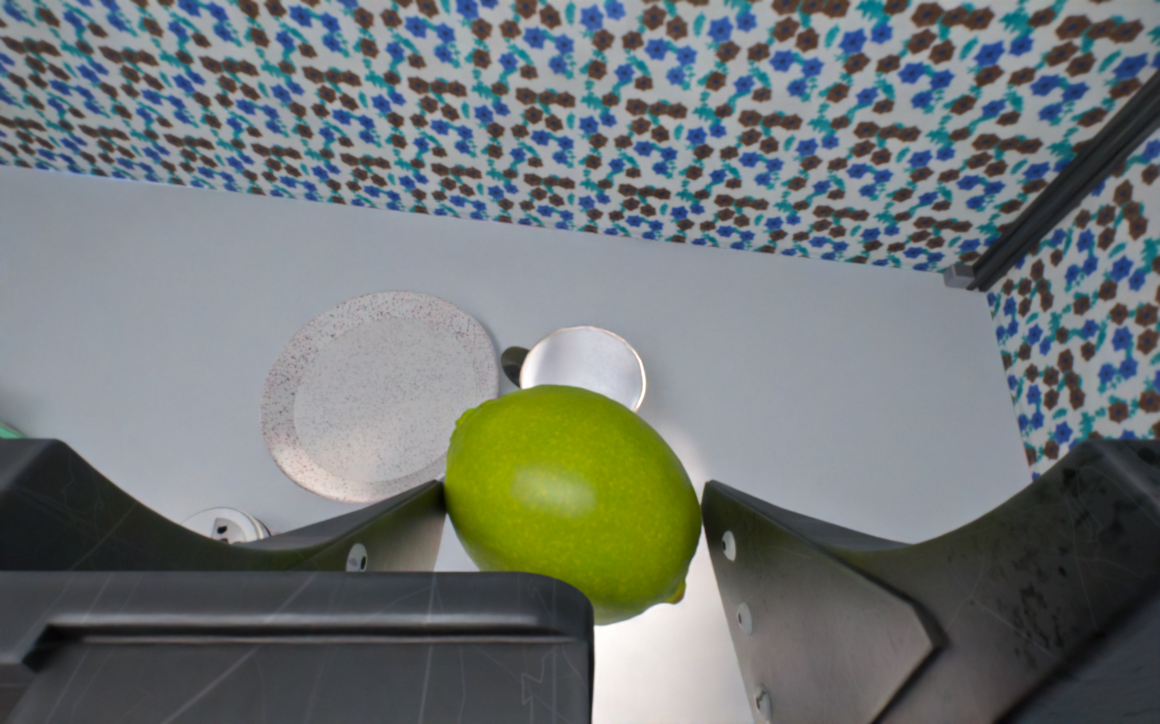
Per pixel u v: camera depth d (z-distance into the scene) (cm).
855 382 52.7
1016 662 5.1
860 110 44.9
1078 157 45.2
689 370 53.3
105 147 60.9
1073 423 44.8
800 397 52.0
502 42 44.3
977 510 47.0
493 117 50.5
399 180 58.8
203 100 53.5
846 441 49.9
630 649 41.9
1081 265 46.0
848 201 52.8
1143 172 41.5
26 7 47.8
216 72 50.6
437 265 59.1
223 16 45.9
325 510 46.8
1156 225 39.9
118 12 46.9
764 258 59.8
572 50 44.1
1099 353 43.2
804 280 58.4
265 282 58.0
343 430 49.2
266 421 47.9
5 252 59.7
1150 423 38.5
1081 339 45.1
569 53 44.3
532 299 57.1
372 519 10.6
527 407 14.2
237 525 37.0
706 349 54.4
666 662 41.5
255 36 47.0
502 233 61.3
